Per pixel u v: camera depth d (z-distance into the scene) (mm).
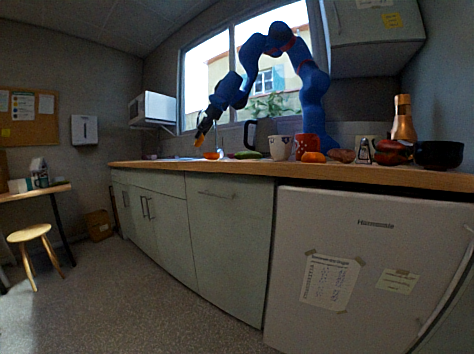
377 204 275
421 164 250
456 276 149
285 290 438
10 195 579
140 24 1138
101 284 837
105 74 1399
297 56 576
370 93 625
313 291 384
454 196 204
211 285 679
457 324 151
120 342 495
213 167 513
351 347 321
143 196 888
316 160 366
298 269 404
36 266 794
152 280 973
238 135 1122
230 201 523
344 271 329
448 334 161
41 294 584
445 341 162
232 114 1174
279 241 427
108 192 1653
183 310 756
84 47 1107
